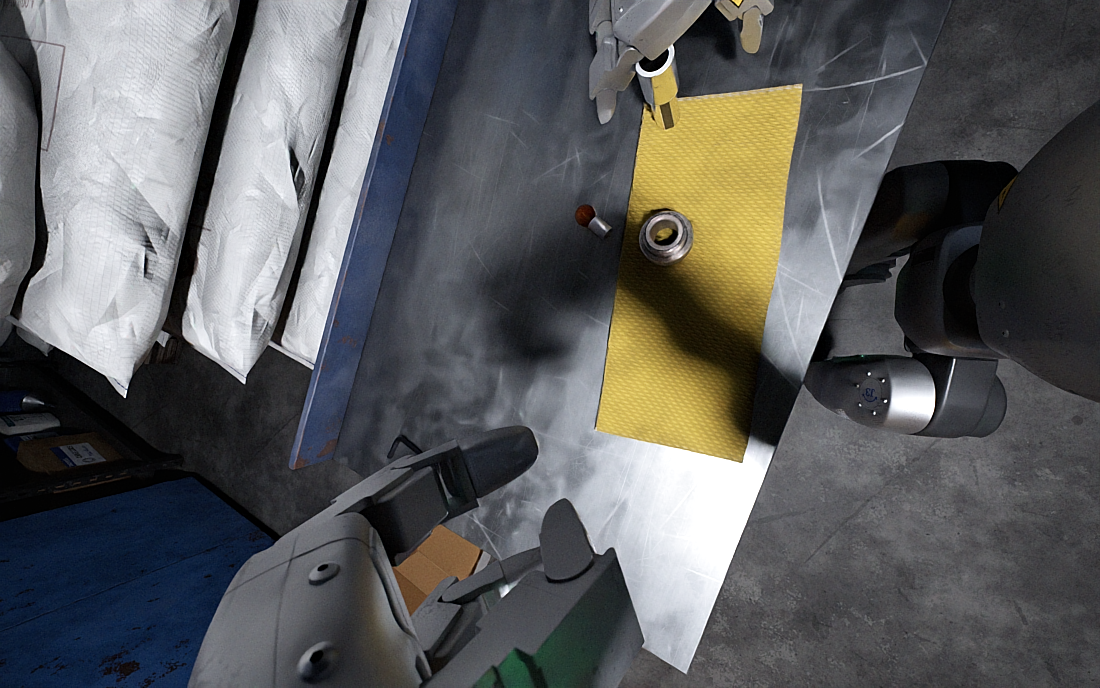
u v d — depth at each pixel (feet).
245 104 1.730
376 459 1.803
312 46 1.765
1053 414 3.015
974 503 3.168
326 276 2.224
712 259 1.301
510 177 1.585
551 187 1.520
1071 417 2.980
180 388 7.014
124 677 3.680
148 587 4.545
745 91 1.276
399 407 1.762
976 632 3.148
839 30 1.193
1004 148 3.146
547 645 0.288
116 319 1.517
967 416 1.427
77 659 3.700
